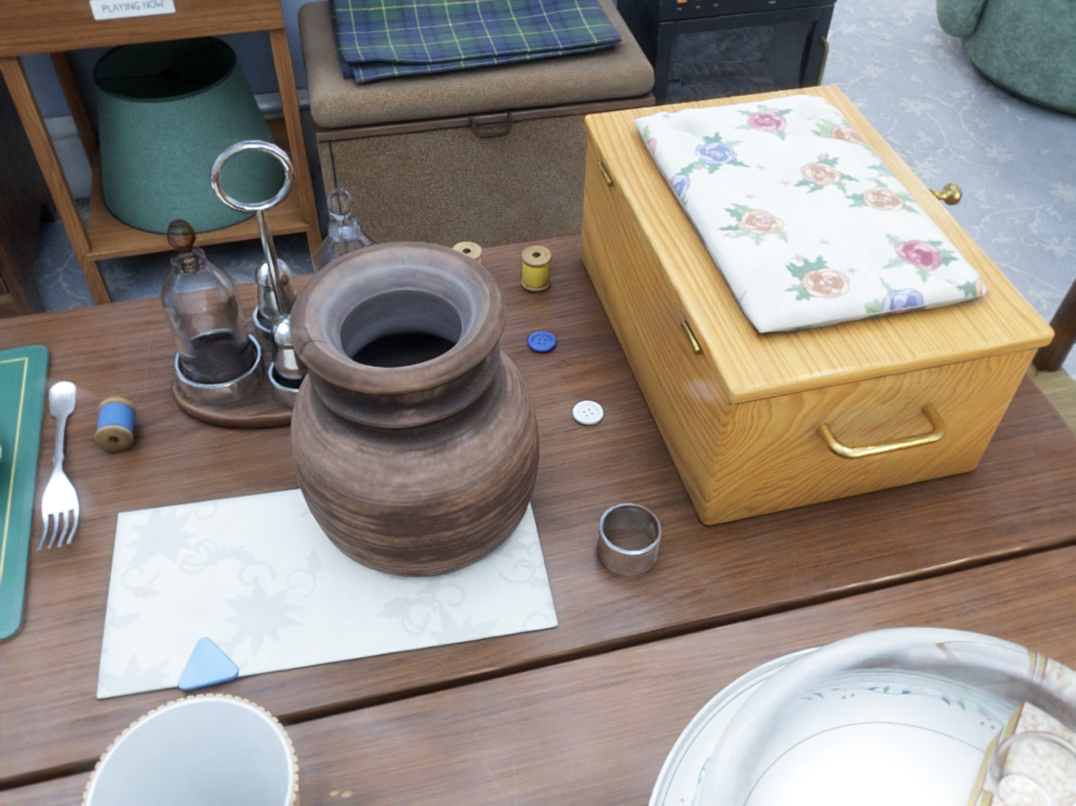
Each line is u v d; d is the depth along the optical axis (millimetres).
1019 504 769
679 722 643
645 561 710
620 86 1827
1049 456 803
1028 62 2505
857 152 790
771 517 756
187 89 2068
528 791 611
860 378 660
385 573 699
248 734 543
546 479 776
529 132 1859
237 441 796
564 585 711
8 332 876
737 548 736
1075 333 1229
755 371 649
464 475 634
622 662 671
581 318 903
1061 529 754
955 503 768
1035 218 2265
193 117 1818
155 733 528
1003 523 756
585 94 1822
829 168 775
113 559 715
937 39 2834
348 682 657
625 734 637
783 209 735
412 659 669
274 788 570
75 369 847
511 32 1846
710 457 704
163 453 786
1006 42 2526
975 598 711
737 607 702
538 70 1808
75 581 705
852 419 696
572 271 948
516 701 651
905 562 730
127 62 1950
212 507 748
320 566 715
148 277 2063
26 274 1902
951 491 776
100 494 758
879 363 657
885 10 2949
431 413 608
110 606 689
